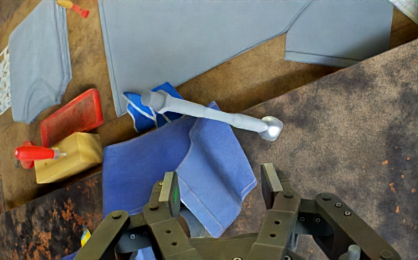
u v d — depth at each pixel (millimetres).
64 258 744
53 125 883
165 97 263
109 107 774
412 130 412
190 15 671
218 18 636
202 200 556
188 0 678
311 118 486
